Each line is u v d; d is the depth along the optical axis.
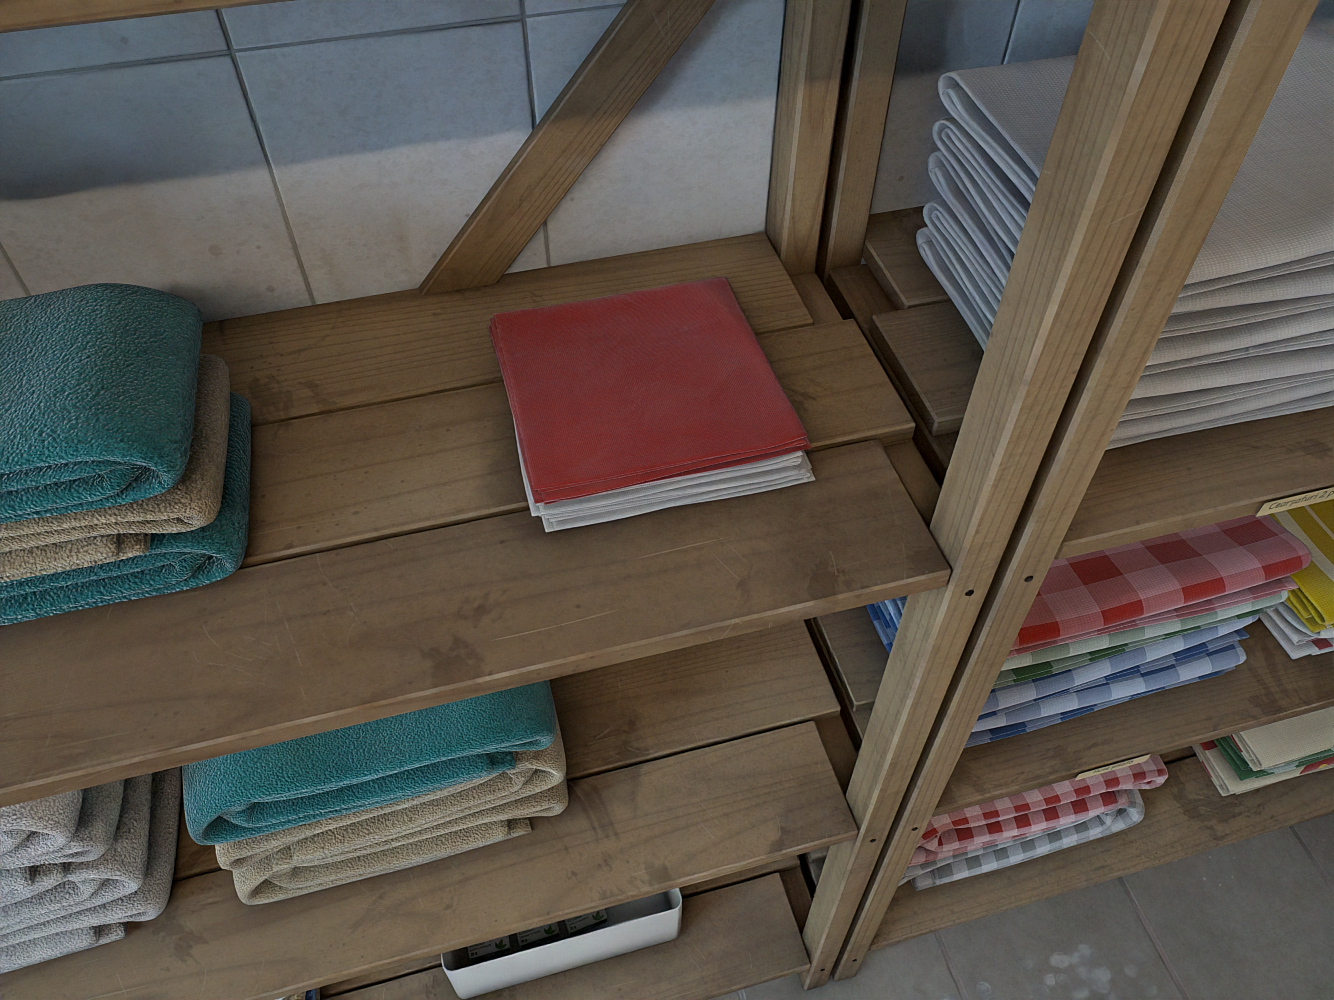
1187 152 0.485
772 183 0.914
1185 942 1.525
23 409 0.608
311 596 0.694
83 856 0.875
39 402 0.610
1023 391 0.583
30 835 0.826
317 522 0.733
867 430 0.795
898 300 0.905
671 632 0.679
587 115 0.810
